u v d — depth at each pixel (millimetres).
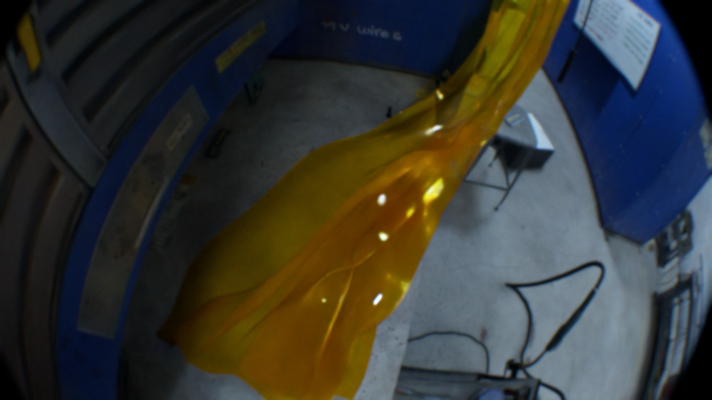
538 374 1010
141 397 311
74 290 172
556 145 1845
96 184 215
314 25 672
